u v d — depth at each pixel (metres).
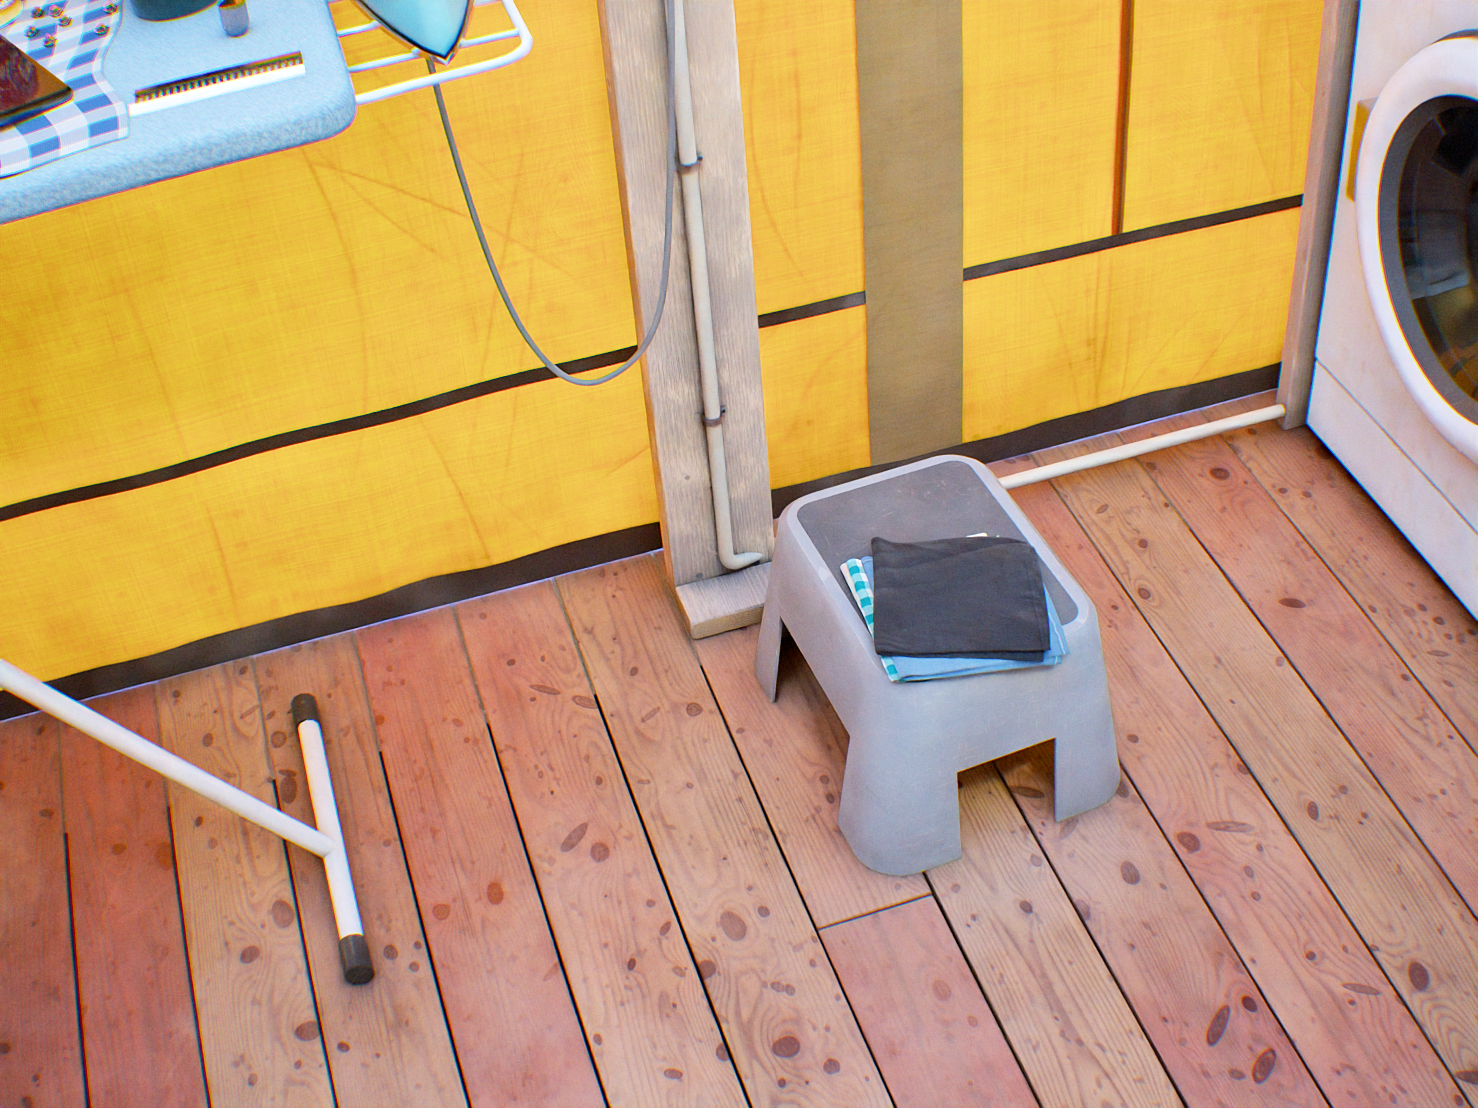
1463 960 1.582
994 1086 1.530
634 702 1.912
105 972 1.668
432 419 1.880
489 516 1.980
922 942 1.655
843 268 1.929
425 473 1.925
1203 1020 1.563
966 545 1.713
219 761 1.877
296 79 1.138
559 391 1.911
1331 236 2.010
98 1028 1.616
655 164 1.667
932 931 1.664
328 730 1.905
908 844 1.695
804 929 1.675
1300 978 1.587
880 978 1.627
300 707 1.894
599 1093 1.550
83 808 1.833
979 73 1.826
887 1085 1.541
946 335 2.024
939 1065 1.551
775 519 2.122
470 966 1.662
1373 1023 1.541
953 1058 1.556
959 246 1.954
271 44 1.185
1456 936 1.603
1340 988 1.574
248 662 1.990
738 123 1.667
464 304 1.806
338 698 1.941
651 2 1.561
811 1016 1.600
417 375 1.837
